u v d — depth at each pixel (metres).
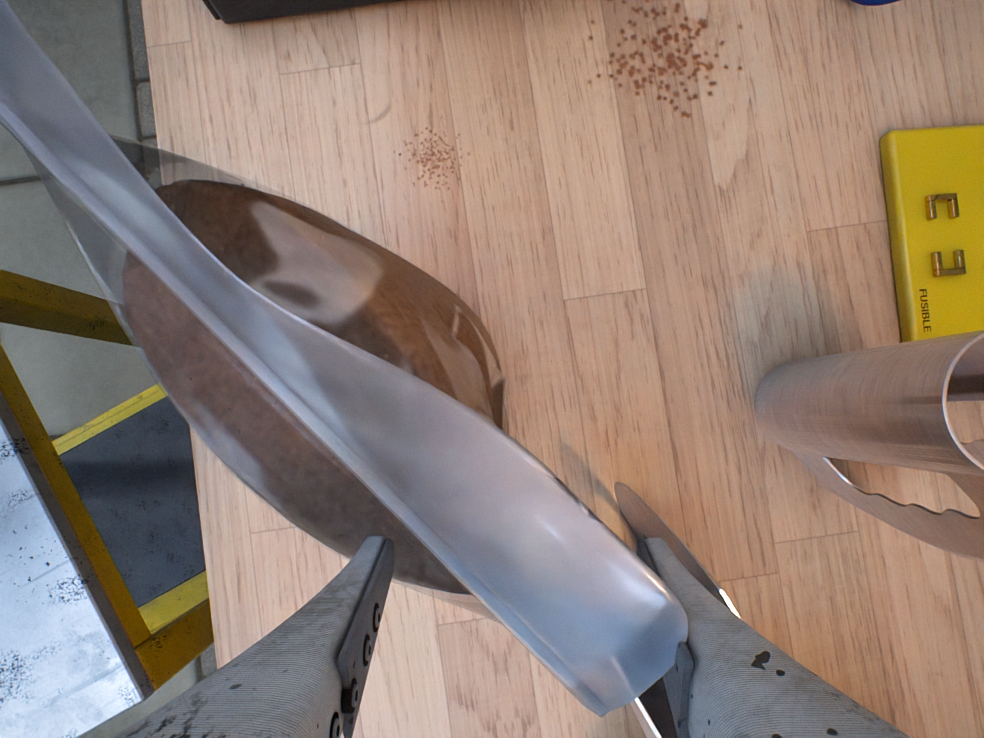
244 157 0.367
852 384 0.264
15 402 0.477
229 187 0.157
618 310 0.363
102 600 0.452
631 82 0.371
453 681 0.350
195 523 0.927
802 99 0.370
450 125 0.369
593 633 0.098
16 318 0.567
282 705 0.080
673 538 0.234
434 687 0.350
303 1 0.355
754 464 0.357
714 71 0.371
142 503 0.928
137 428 0.935
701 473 0.357
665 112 0.370
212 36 0.372
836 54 0.372
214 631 0.352
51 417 1.255
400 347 0.150
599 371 0.360
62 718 0.438
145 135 1.292
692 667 0.089
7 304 0.538
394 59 0.371
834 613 0.353
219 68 0.370
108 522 0.926
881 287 0.364
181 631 0.516
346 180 0.367
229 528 0.354
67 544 0.448
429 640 0.351
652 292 0.363
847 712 0.078
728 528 0.355
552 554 0.095
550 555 0.095
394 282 0.166
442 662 0.350
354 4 0.364
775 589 0.353
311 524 0.147
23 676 0.440
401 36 0.372
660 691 0.297
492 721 0.349
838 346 0.362
